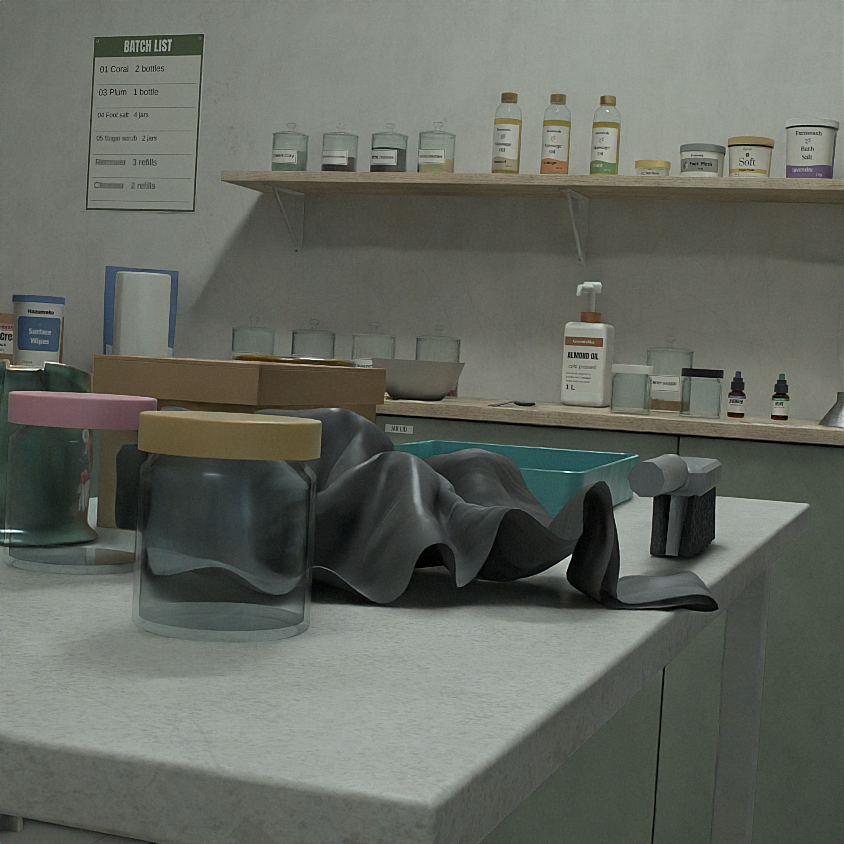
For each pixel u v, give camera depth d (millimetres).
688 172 3003
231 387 896
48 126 3645
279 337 3452
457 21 3294
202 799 416
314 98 3410
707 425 2524
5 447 818
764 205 3084
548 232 3237
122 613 644
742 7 3089
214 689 510
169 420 589
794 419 2971
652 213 3161
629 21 3168
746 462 2516
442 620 672
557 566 877
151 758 422
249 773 412
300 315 3433
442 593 751
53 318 3202
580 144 3209
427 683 539
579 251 3185
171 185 3532
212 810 415
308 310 3427
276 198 3302
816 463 2478
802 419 3007
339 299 3401
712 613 853
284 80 3434
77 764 429
